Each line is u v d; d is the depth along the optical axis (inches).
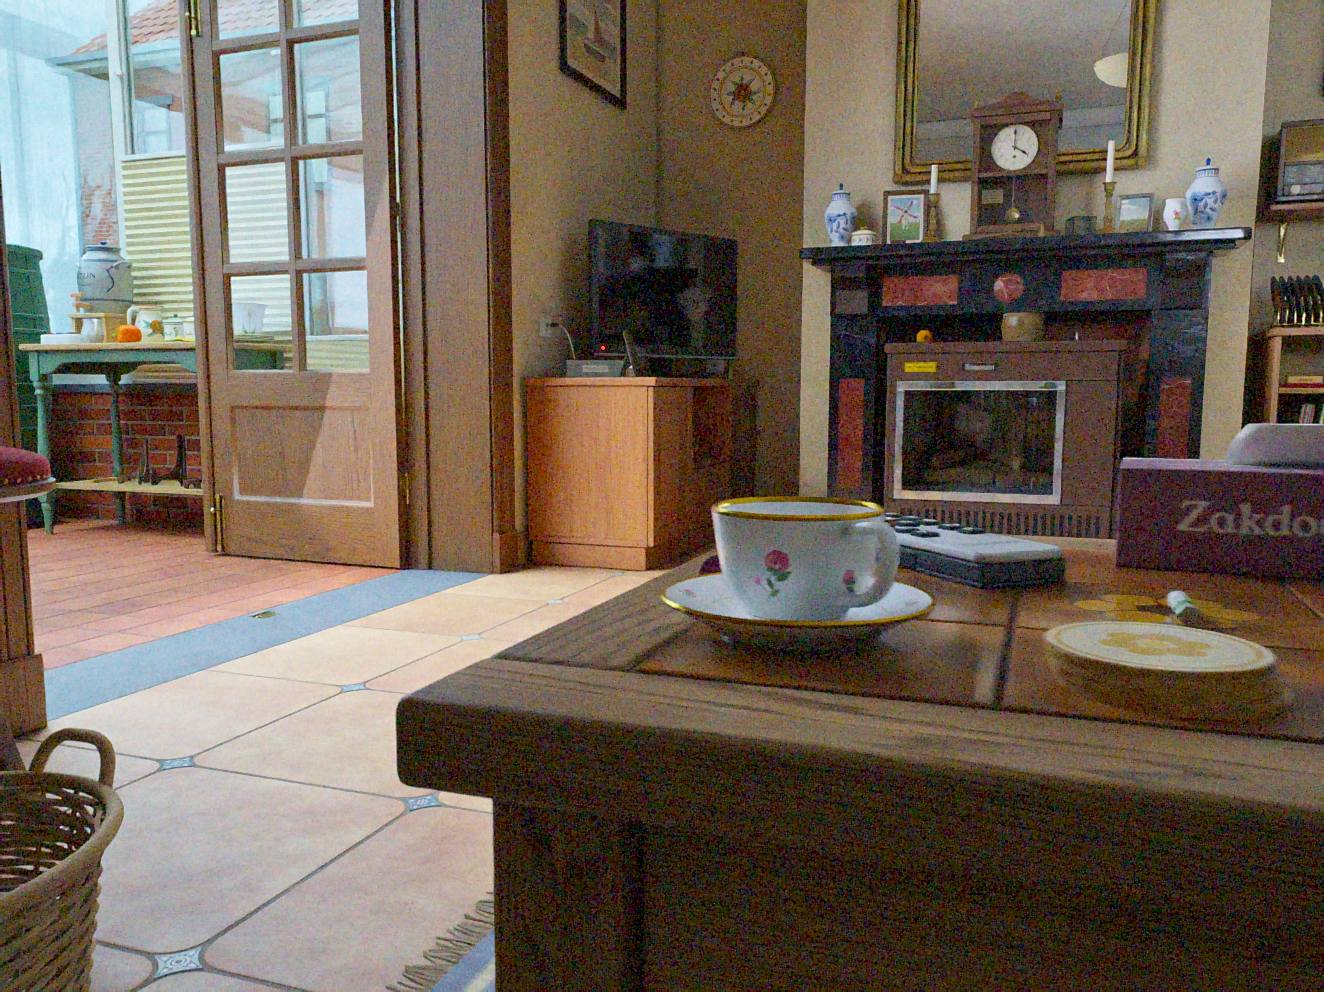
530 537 138.67
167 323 168.18
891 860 14.44
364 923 46.18
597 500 134.69
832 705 16.54
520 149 134.12
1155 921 15.09
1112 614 23.20
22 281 169.52
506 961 18.12
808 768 14.64
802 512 22.69
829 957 16.88
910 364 136.53
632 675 18.24
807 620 20.35
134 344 154.59
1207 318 136.12
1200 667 16.32
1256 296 150.31
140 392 178.04
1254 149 135.64
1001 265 143.72
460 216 128.05
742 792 15.03
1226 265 138.16
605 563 135.60
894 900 16.40
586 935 17.51
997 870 13.90
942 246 140.52
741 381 164.94
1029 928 15.72
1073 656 17.14
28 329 170.06
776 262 173.82
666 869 17.73
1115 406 128.60
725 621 19.14
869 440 152.92
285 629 101.87
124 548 152.59
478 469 130.99
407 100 128.87
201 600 115.66
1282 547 27.72
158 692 80.95
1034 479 136.00
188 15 135.95
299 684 83.10
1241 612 23.44
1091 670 16.84
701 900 17.57
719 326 160.91
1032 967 15.77
